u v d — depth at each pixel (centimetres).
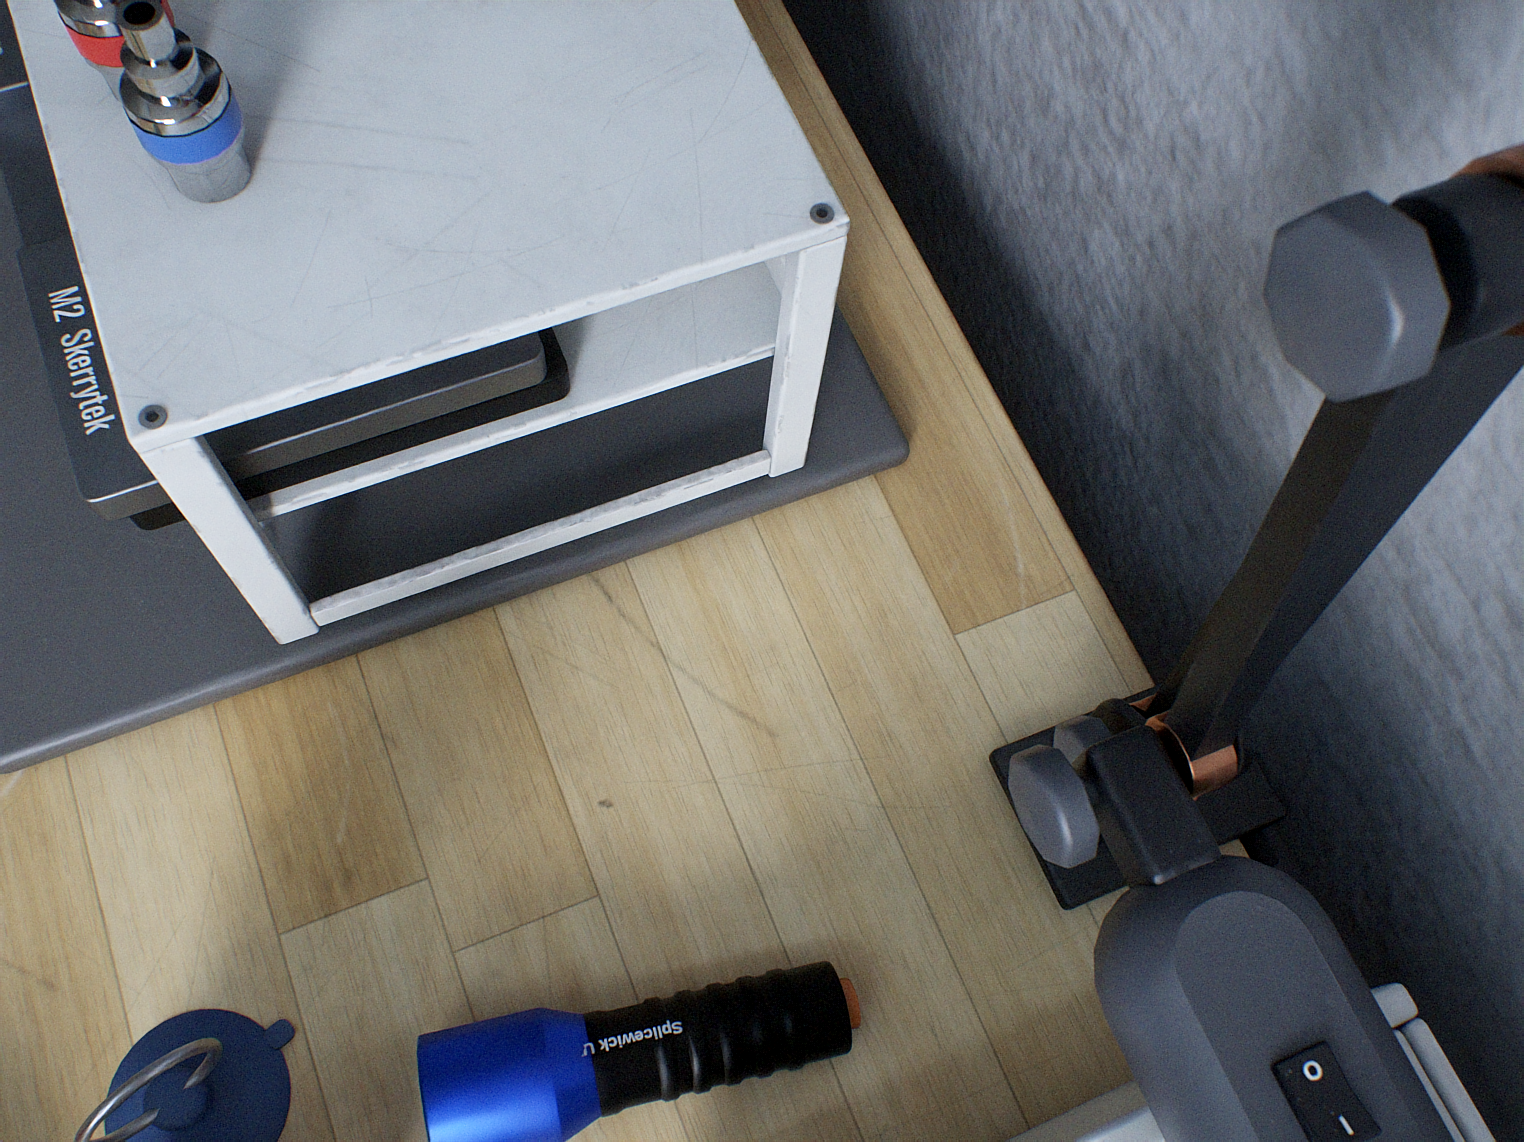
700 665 40.2
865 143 61.9
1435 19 29.7
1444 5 29.3
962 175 53.8
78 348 32.5
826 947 37.3
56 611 38.7
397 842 37.8
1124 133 42.3
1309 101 34.2
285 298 29.3
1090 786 28.7
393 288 29.6
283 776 38.3
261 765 38.4
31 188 35.3
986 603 41.5
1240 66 36.2
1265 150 36.4
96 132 30.8
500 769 38.7
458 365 32.9
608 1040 33.4
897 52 55.6
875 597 41.4
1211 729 27.4
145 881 37.0
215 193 29.9
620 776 38.8
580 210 30.6
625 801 38.5
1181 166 40.1
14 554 39.3
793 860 38.1
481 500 40.7
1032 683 40.6
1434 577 35.8
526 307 29.5
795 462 41.1
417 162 30.9
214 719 38.9
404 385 32.6
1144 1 39.1
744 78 32.3
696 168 31.2
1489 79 28.9
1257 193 37.3
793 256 31.9
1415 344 16.6
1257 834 40.0
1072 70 43.8
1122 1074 36.4
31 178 35.4
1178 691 30.5
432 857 37.7
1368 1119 25.3
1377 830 42.2
